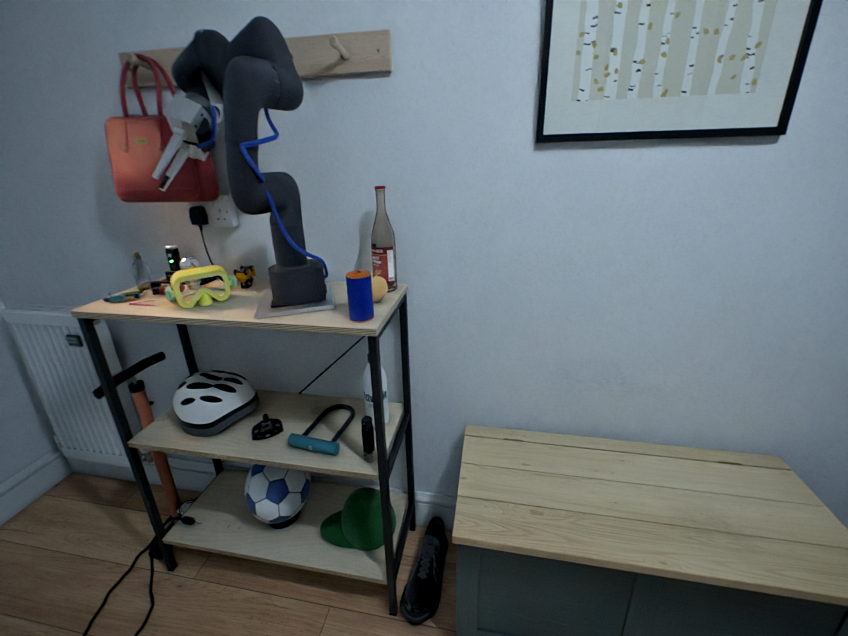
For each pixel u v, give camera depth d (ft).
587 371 3.695
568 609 3.072
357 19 3.038
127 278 4.346
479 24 2.899
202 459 5.155
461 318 3.750
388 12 2.982
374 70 3.089
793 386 3.382
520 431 3.904
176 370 4.689
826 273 3.036
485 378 3.929
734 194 2.968
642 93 2.841
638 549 2.718
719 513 2.971
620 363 3.606
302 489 4.069
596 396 3.767
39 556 4.479
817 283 3.071
